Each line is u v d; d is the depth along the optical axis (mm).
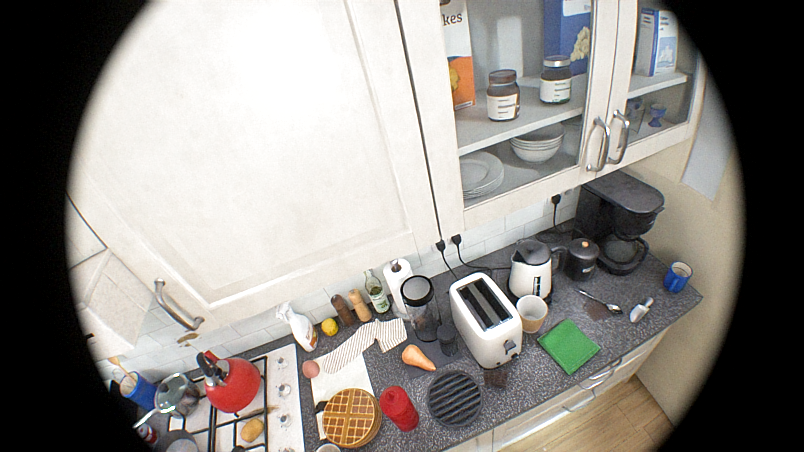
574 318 1021
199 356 902
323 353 1131
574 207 1359
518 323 864
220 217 494
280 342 1207
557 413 1273
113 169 390
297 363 1118
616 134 683
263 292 616
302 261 608
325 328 1159
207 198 469
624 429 1359
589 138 662
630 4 495
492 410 859
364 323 1199
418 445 826
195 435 940
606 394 1524
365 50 421
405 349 1011
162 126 387
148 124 378
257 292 610
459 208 656
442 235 687
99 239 437
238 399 934
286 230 551
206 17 334
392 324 1158
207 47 354
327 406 900
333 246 609
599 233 1165
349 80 442
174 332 1033
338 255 632
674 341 1208
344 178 529
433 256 1238
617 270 1084
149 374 1117
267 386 1057
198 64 362
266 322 1151
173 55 344
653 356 1372
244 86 398
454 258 1289
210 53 360
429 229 663
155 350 1053
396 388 792
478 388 903
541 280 1018
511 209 711
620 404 1461
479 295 965
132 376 1028
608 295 1053
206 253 523
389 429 877
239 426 952
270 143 454
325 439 885
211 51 359
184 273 536
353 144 499
